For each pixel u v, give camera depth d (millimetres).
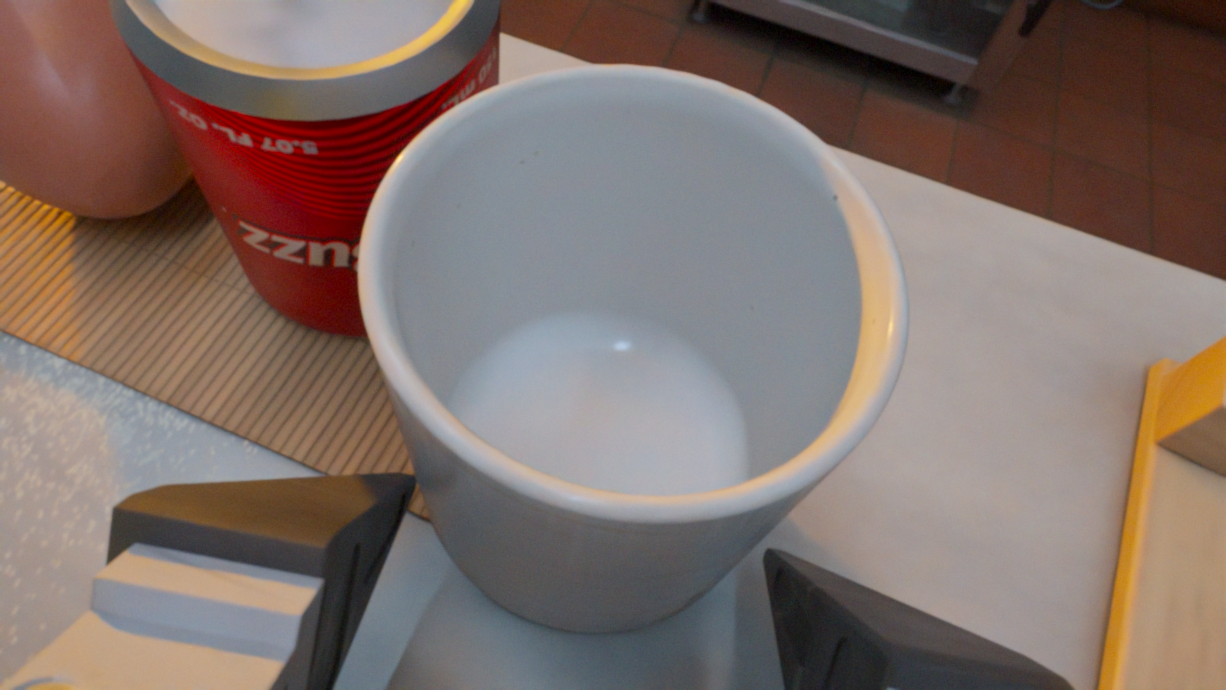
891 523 196
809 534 192
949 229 249
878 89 1616
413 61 129
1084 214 1503
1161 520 196
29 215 209
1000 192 1507
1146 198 1546
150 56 126
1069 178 1549
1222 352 197
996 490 204
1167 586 187
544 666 170
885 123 1568
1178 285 248
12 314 194
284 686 87
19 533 171
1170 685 175
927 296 234
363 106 129
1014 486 206
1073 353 230
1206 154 1635
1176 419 202
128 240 209
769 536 191
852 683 110
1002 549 196
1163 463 204
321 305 182
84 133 174
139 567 89
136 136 180
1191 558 191
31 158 174
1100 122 1648
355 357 199
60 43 171
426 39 132
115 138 177
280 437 186
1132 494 204
